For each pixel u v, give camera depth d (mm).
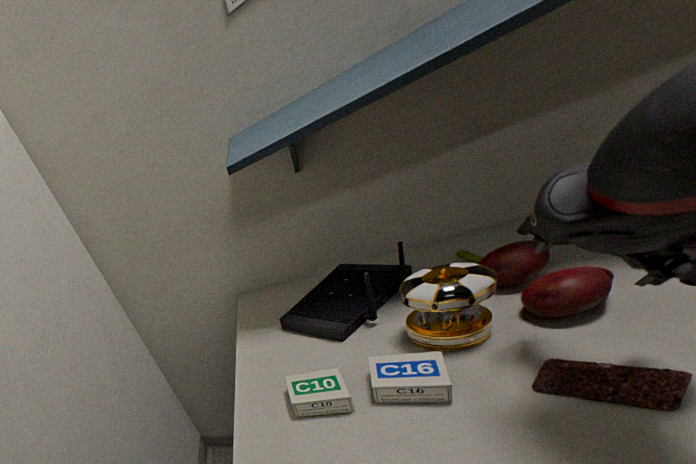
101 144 861
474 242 661
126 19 676
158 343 1271
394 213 715
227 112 713
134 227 982
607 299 480
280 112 656
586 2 469
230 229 876
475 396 493
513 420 451
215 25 631
